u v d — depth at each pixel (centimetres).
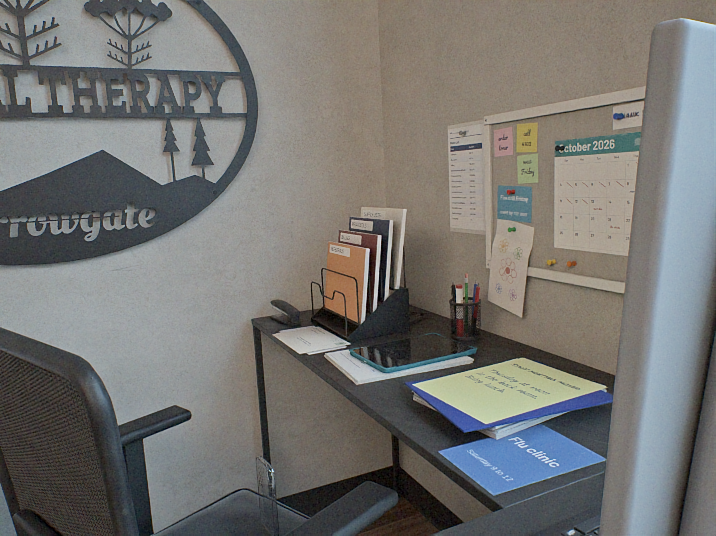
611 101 111.0
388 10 186.3
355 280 150.4
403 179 189.5
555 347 134.5
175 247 173.2
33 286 158.1
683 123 20.8
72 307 162.9
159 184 166.8
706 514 25.2
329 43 186.6
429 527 193.6
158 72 163.2
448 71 160.5
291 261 189.6
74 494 76.5
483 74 147.1
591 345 124.6
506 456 85.7
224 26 169.5
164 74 164.0
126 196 163.4
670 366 23.6
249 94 175.0
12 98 148.9
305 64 184.0
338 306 165.1
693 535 25.6
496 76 142.7
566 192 124.7
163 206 168.0
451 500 184.4
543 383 107.0
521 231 139.0
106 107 158.6
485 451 87.6
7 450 93.0
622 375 23.4
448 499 186.0
